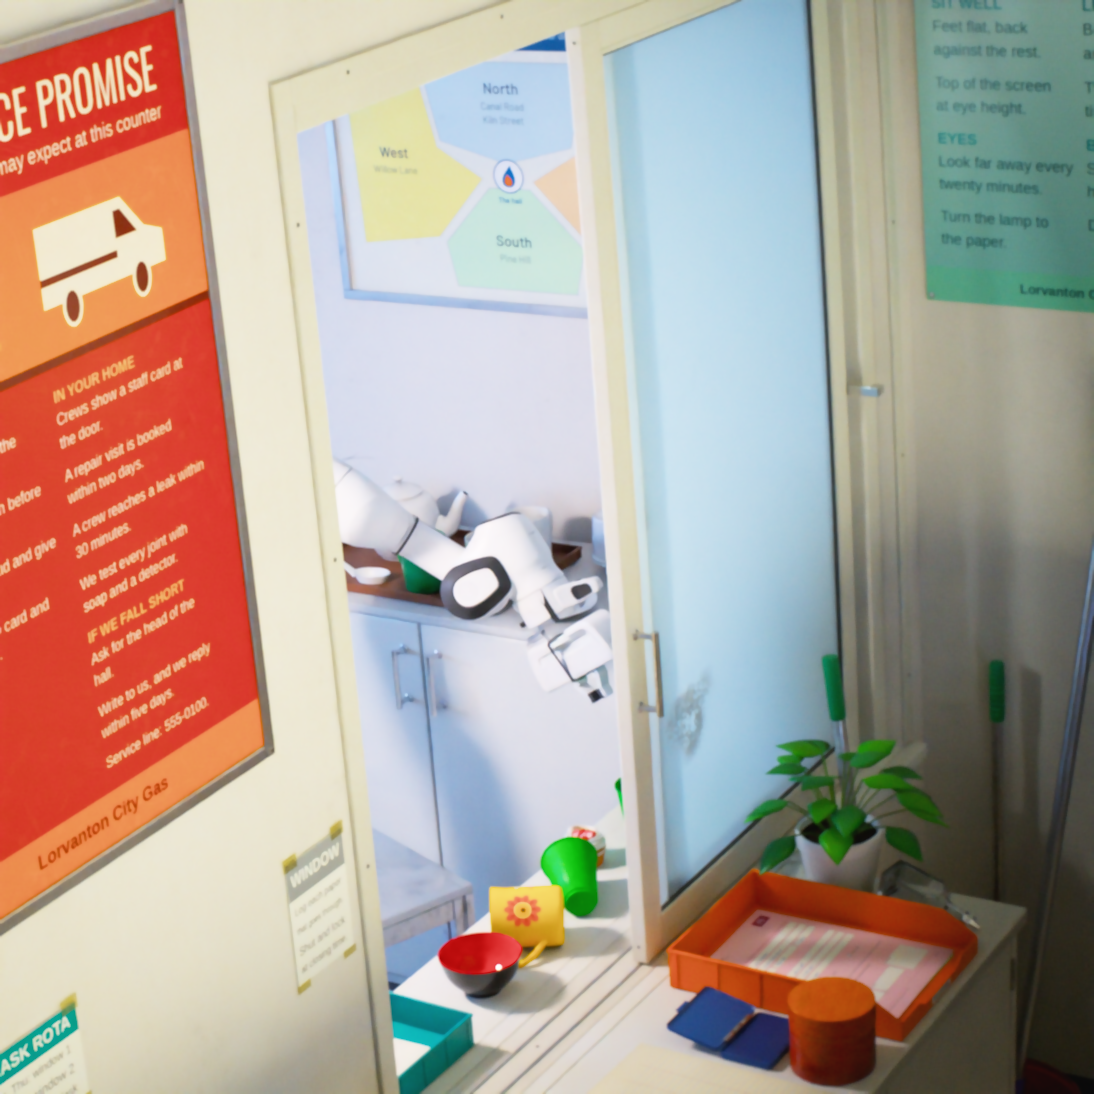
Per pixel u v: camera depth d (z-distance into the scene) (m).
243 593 2.668
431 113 4.658
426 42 2.820
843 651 3.962
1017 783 4.079
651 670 3.492
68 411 2.426
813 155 3.709
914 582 4.059
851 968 3.474
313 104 2.727
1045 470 3.876
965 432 3.940
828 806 3.551
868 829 3.642
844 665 3.970
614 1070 3.312
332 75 2.693
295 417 2.721
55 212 2.380
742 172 3.541
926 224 3.861
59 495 2.429
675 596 3.522
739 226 3.551
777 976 3.385
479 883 4.639
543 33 3.065
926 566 4.058
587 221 3.237
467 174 4.654
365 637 4.616
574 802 4.444
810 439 3.801
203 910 2.693
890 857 4.115
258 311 2.651
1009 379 3.865
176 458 2.558
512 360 4.734
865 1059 3.225
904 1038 3.300
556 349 4.666
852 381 3.895
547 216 4.578
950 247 3.849
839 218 3.819
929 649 4.103
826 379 3.822
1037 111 3.691
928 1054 3.376
